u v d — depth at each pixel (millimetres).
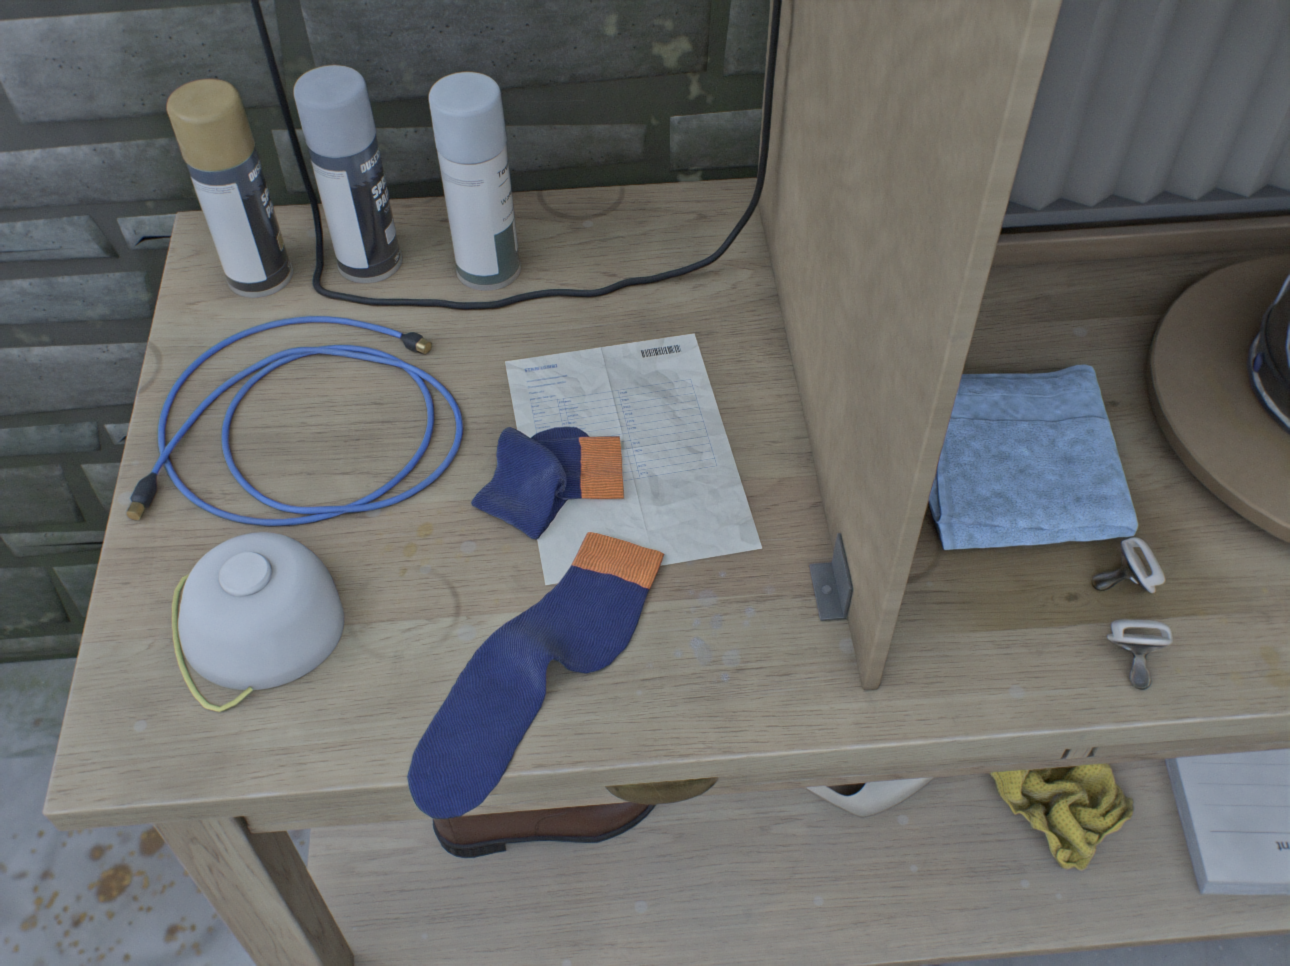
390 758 881
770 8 1094
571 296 1164
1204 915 1391
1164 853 1435
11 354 1387
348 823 1011
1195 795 1446
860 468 864
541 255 1201
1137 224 1215
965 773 1034
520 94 1193
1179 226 1176
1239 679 913
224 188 1074
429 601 961
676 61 1174
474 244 1130
